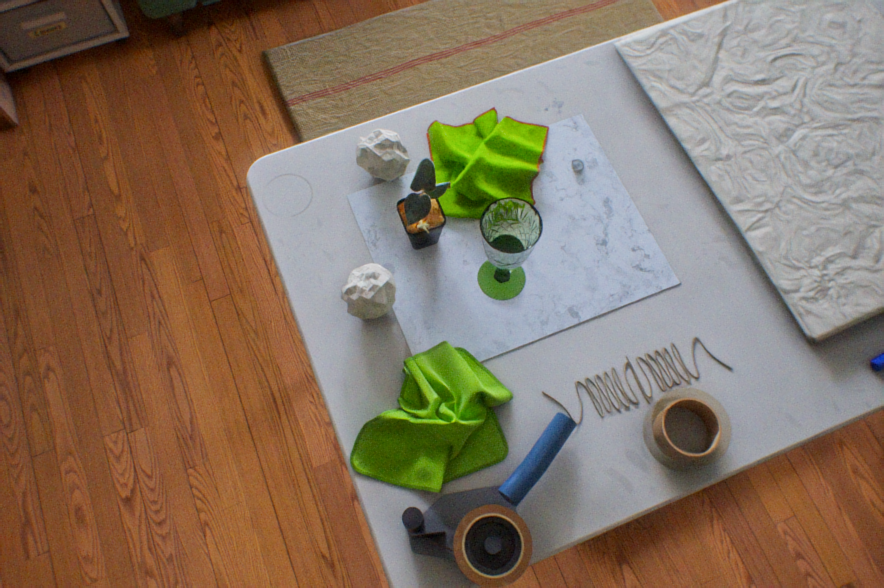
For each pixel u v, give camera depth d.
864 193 1.149
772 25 1.276
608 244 1.138
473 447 1.018
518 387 1.052
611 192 1.173
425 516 0.981
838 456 1.752
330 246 1.137
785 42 1.262
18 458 1.747
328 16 2.263
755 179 1.158
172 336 1.865
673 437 1.025
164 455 1.750
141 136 2.095
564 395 1.048
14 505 1.706
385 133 1.141
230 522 1.692
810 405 1.043
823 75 1.236
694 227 1.151
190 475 1.733
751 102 1.214
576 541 0.973
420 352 1.070
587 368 1.063
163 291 1.912
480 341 1.077
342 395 1.047
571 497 0.994
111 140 2.089
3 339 1.861
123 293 1.910
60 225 1.985
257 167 1.191
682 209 1.163
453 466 1.007
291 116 2.109
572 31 2.235
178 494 1.716
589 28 2.239
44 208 2.005
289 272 1.120
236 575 1.649
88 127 2.106
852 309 1.074
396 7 2.277
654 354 1.071
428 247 1.135
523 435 1.026
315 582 1.643
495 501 0.989
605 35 2.229
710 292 1.109
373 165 1.129
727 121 1.200
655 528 1.689
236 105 2.136
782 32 1.270
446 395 1.035
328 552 1.668
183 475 1.733
